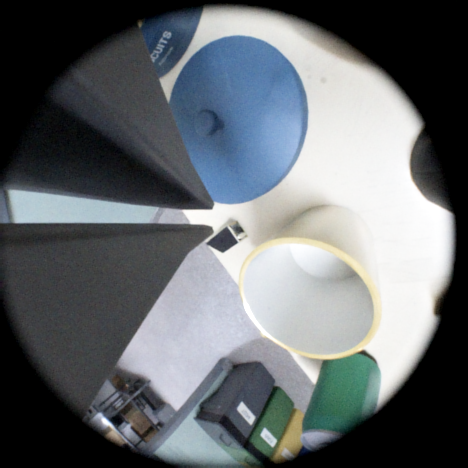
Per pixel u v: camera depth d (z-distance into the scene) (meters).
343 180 0.158
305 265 0.197
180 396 2.830
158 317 2.184
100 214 1.002
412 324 0.158
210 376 1.554
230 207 0.232
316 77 0.142
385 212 0.148
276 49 0.137
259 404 1.249
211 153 0.203
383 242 0.155
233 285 1.334
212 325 1.636
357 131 0.140
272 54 0.139
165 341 2.321
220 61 0.163
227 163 0.197
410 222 0.139
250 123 0.170
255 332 1.370
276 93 0.149
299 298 0.168
